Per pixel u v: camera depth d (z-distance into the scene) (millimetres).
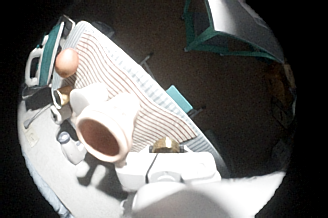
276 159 1018
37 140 228
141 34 873
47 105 342
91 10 677
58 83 257
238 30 161
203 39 318
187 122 260
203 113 1181
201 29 540
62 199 180
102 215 269
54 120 246
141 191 117
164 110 250
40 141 248
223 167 330
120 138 127
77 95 179
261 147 1298
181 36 839
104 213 286
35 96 289
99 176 425
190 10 667
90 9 664
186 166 182
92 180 380
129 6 696
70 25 172
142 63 999
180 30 809
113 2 648
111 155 158
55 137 341
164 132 280
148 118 267
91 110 129
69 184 268
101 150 165
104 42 192
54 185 195
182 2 623
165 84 1095
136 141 309
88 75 233
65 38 197
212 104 1115
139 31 858
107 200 357
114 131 123
